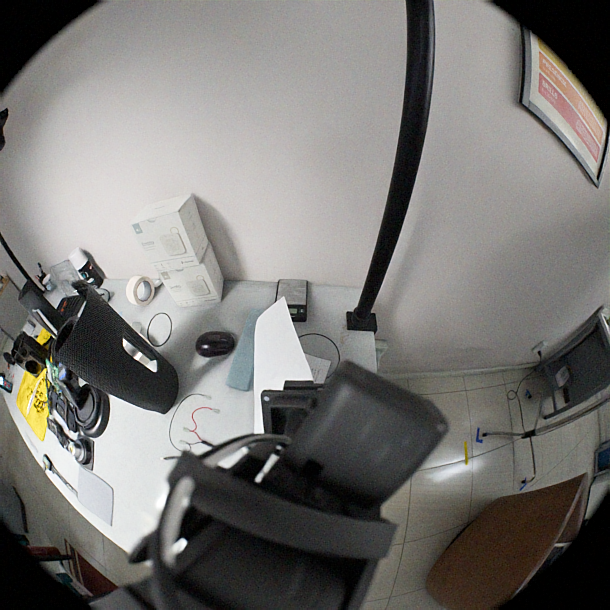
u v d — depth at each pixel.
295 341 0.301
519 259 0.364
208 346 0.416
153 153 0.293
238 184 0.364
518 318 0.560
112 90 0.143
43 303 0.271
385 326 0.702
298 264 0.524
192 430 0.338
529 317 0.540
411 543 0.487
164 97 0.198
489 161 0.219
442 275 0.481
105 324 0.210
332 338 0.460
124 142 0.256
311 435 0.073
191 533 0.056
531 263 0.355
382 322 0.685
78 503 0.153
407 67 0.096
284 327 0.342
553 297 0.415
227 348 0.431
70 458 0.228
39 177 0.228
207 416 0.358
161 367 0.341
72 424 0.276
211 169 0.336
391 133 0.249
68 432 0.269
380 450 0.062
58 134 0.158
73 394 0.287
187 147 0.294
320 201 0.381
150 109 0.212
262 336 0.380
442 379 1.074
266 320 0.399
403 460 0.058
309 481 0.070
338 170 0.325
